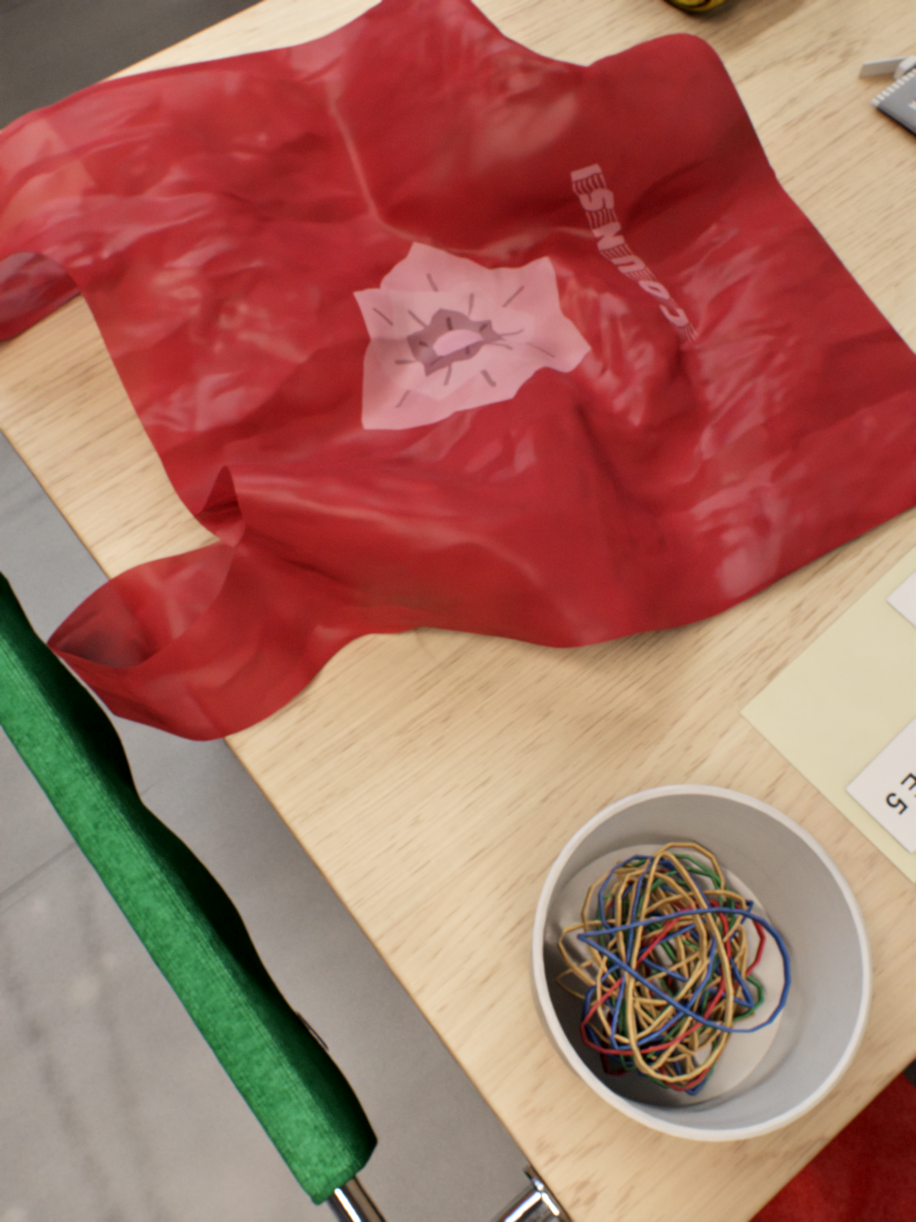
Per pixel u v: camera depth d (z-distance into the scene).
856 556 0.492
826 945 0.384
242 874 1.210
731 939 0.405
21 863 1.205
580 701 0.461
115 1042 1.141
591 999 0.397
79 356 0.515
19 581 1.331
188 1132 1.112
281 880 1.210
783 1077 0.374
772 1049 0.405
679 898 0.406
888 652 0.474
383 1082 1.137
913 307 0.546
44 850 1.211
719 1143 0.399
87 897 1.194
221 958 0.430
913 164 0.582
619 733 0.456
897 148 0.586
